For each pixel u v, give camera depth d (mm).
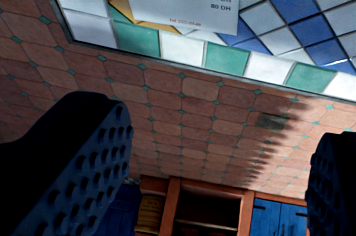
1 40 1718
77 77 1954
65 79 1991
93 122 59
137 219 3705
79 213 54
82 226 57
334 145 63
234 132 2354
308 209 74
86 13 365
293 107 1946
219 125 2284
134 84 1942
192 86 1880
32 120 2633
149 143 2756
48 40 1667
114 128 65
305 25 337
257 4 322
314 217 68
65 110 59
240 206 3658
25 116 2579
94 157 57
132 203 3974
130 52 419
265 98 1895
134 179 3833
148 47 403
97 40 402
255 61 399
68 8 362
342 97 449
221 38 372
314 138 2282
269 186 3406
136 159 3173
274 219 3570
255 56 391
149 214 3650
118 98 2122
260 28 349
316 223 64
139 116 2319
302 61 389
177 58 416
